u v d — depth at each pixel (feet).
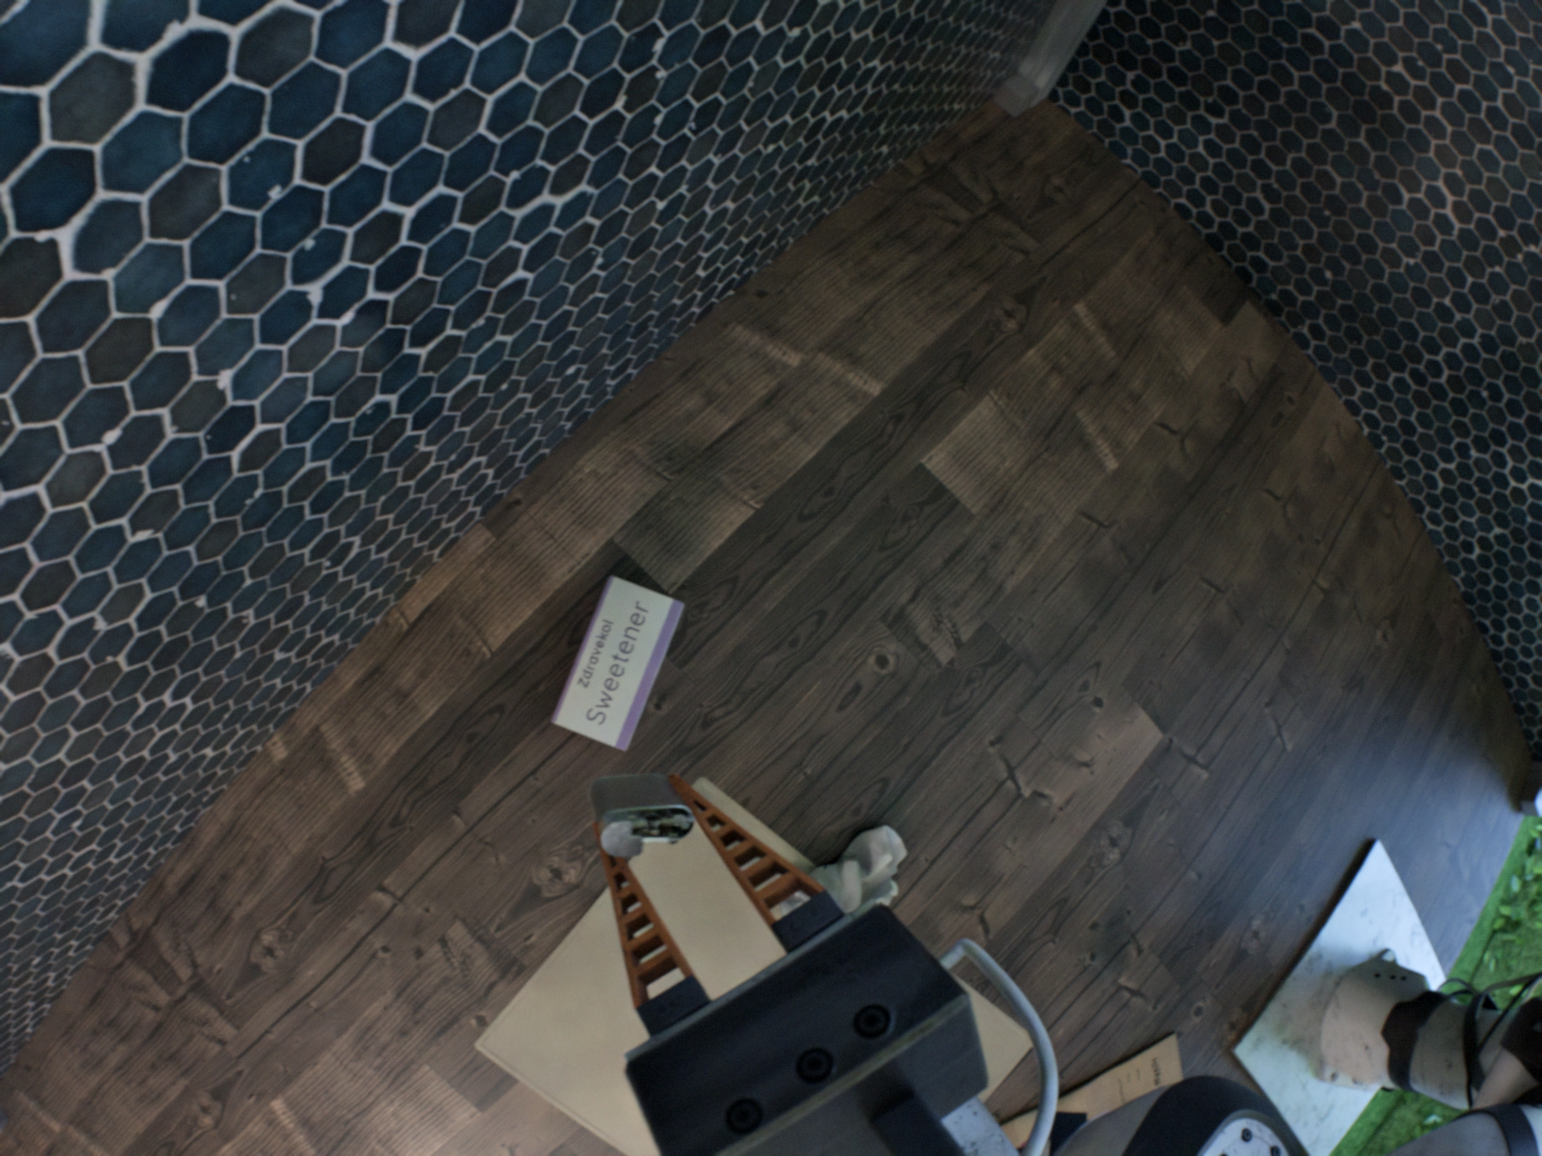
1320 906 2.153
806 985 0.477
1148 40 1.695
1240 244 2.115
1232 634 2.189
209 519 1.168
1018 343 2.225
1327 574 2.197
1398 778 2.168
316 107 0.676
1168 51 1.673
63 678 1.117
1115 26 1.745
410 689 2.186
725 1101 0.433
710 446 2.210
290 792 2.175
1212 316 2.233
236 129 0.621
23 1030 2.035
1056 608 2.192
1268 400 2.221
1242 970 2.146
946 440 2.211
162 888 2.164
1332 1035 2.047
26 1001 1.904
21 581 0.875
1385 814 2.164
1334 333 2.028
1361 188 1.475
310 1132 2.134
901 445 2.211
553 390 1.863
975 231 2.241
